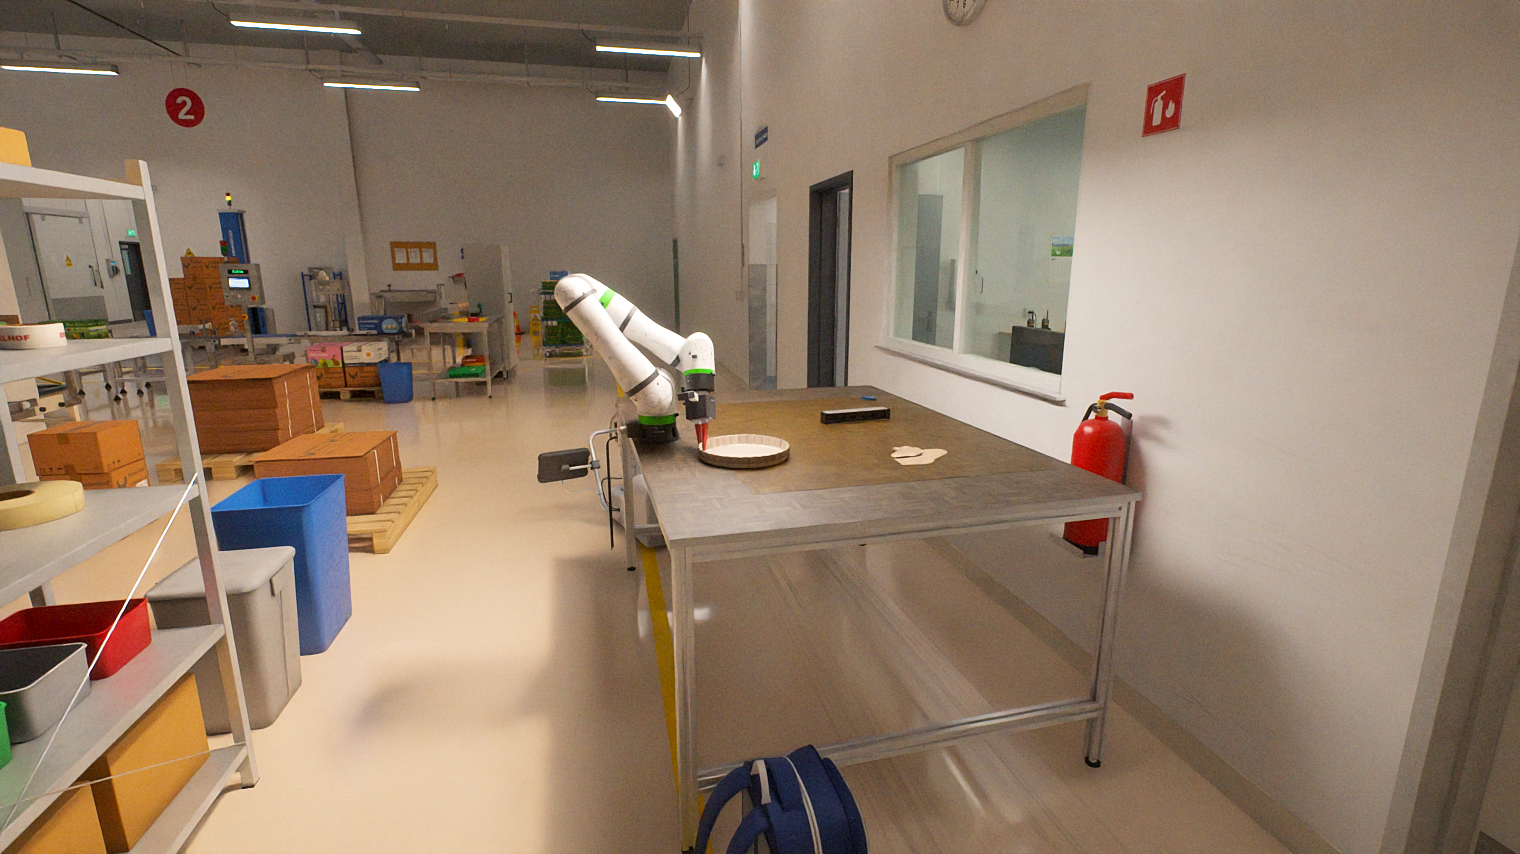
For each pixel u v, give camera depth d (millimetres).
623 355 2243
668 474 2110
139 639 1787
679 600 1656
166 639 1857
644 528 3486
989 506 1832
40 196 1608
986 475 2104
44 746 1443
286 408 5328
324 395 8108
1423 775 1518
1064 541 2391
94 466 3838
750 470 2150
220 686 2247
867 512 1786
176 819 1752
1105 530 2317
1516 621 1456
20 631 1756
